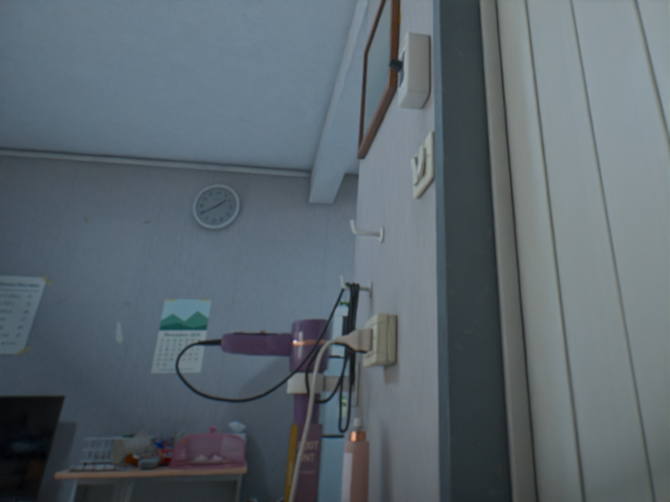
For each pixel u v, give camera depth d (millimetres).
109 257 3649
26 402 3064
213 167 4060
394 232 1133
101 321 3470
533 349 707
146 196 3880
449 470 653
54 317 3426
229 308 3661
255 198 4037
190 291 3658
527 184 785
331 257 3957
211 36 2726
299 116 3459
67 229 3673
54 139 3709
